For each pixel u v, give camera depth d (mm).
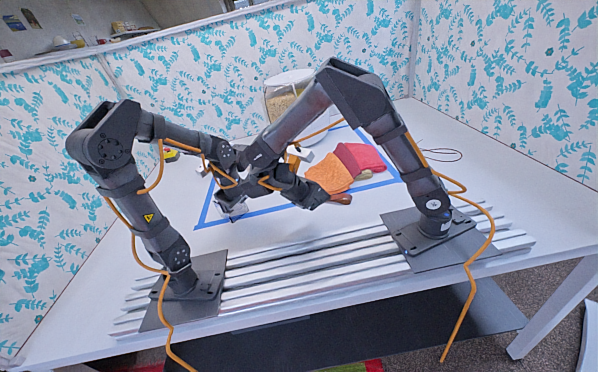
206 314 524
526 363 984
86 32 2647
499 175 733
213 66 1194
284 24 1122
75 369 674
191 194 1034
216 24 1096
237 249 720
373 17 1142
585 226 547
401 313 1023
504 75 788
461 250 516
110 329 551
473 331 919
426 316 993
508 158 786
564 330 1042
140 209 445
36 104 786
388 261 538
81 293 713
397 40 1210
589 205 587
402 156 440
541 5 638
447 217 501
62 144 843
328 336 1012
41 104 803
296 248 624
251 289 556
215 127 1376
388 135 416
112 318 621
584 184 636
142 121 424
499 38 775
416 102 1301
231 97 1288
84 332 605
